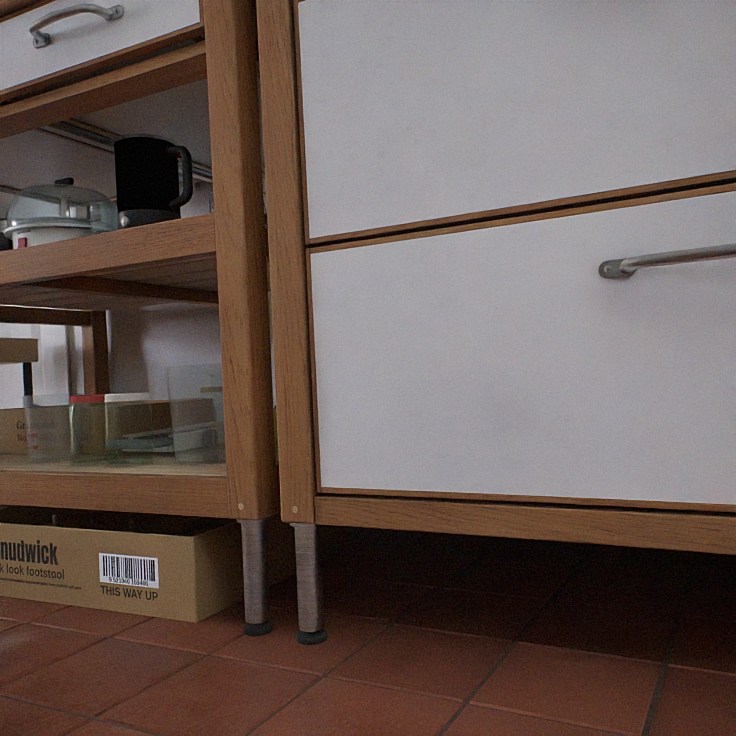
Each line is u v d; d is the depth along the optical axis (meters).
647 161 0.646
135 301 1.647
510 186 0.705
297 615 0.930
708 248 0.589
